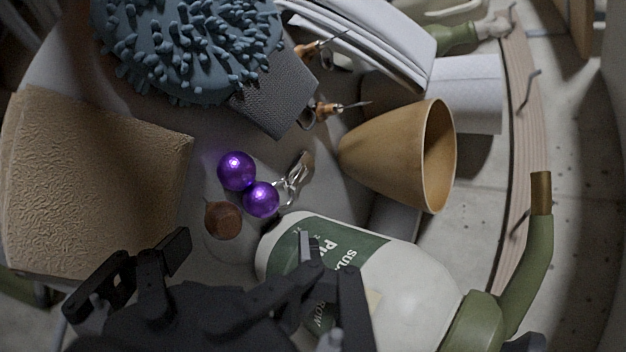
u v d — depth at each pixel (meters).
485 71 0.200
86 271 0.126
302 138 0.295
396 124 0.226
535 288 0.075
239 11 0.160
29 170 0.088
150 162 0.154
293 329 0.089
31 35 0.215
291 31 0.267
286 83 0.219
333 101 0.326
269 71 0.204
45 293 0.236
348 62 0.325
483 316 0.093
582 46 0.134
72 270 0.117
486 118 0.221
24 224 0.082
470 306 0.105
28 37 0.209
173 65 0.144
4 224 0.066
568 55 0.177
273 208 0.228
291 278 0.094
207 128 0.215
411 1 0.337
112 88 0.147
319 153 0.316
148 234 0.152
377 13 0.237
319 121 0.289
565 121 0.187
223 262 0.236
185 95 0.164
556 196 0.185
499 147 0.281
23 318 0.142
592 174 0.139
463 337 0.091
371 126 0.268
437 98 0.216
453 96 0.241
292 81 0.223
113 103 0.150
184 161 0.177
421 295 0.123
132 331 0.051
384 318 0.122
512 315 0.082
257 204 0.218
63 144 0.110
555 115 0.203
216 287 0.087
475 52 0.355
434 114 0.268
